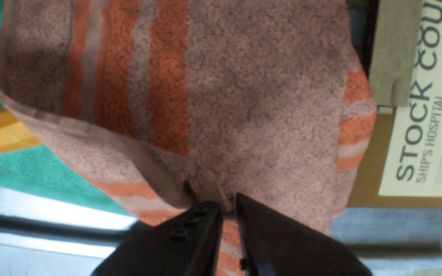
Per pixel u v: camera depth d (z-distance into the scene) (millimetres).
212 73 161
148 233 95
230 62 162
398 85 212
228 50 161
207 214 114
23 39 170
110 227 224
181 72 158
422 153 239
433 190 248
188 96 161
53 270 371
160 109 162
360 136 203
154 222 172
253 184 197
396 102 215
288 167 194
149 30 164
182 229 93
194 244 89
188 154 175
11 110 140
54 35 173
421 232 259
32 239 206
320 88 171
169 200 126
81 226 221
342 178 216
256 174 194
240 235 132
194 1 166
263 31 165
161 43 161
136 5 170
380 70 202
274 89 169
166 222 104
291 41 165
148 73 159
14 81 161
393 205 245
